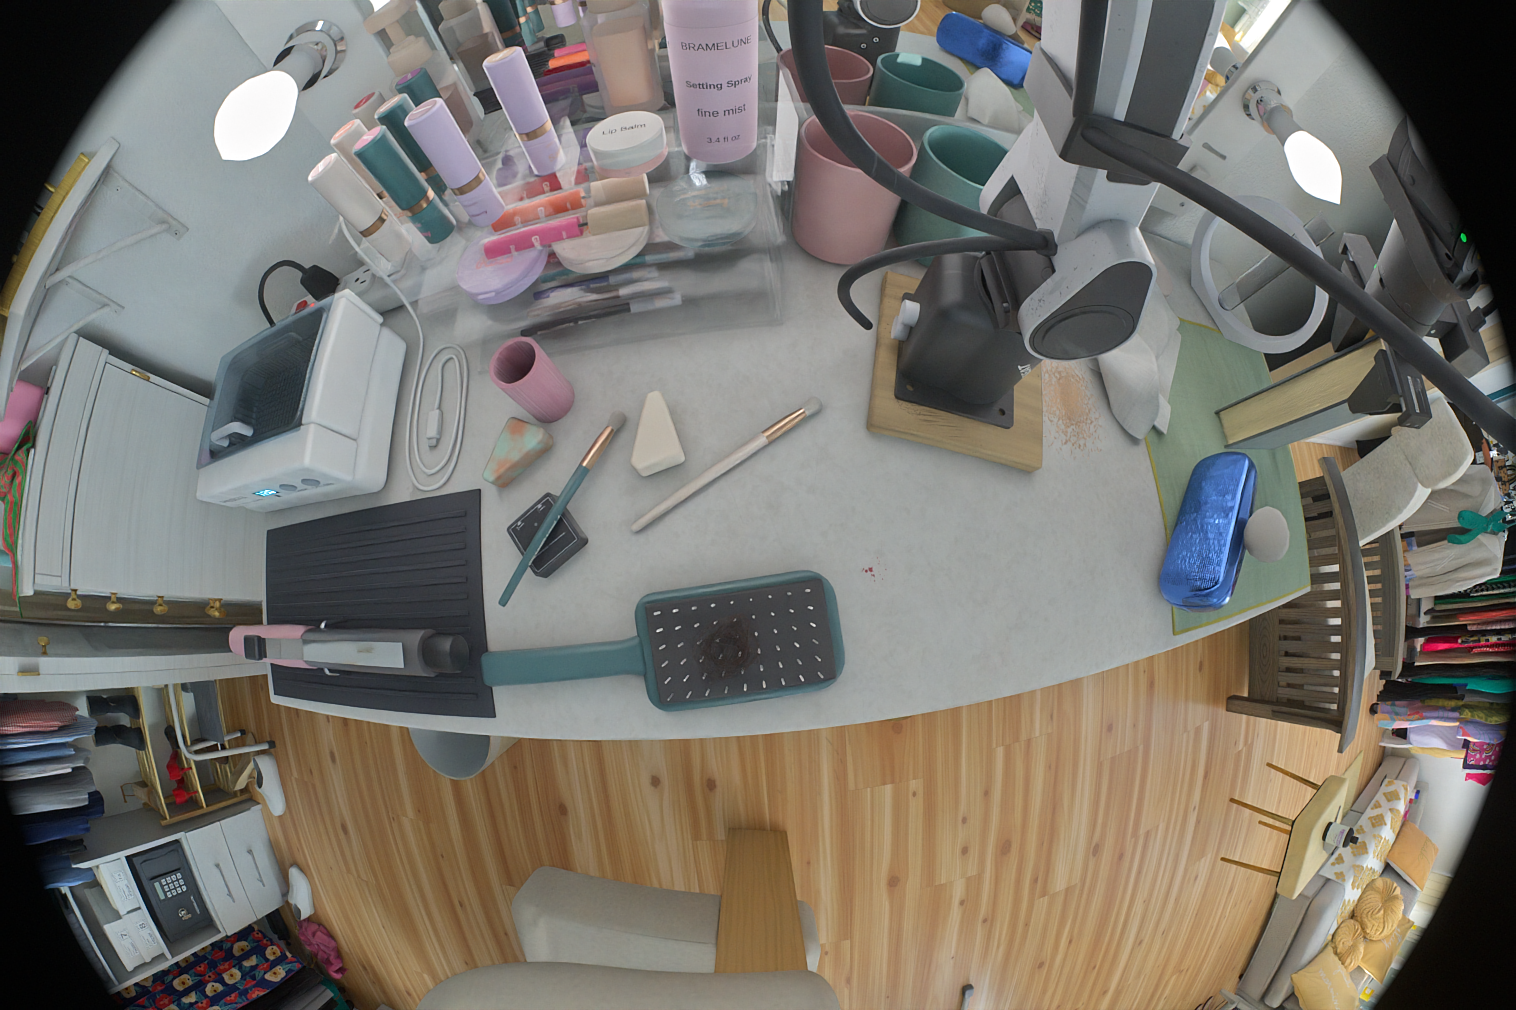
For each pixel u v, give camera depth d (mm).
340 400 236
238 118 62
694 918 617
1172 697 989
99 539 179
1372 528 442
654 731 282
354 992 832
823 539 296
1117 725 987
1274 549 188
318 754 987
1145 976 822
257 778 891
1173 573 266
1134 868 916
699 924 602
